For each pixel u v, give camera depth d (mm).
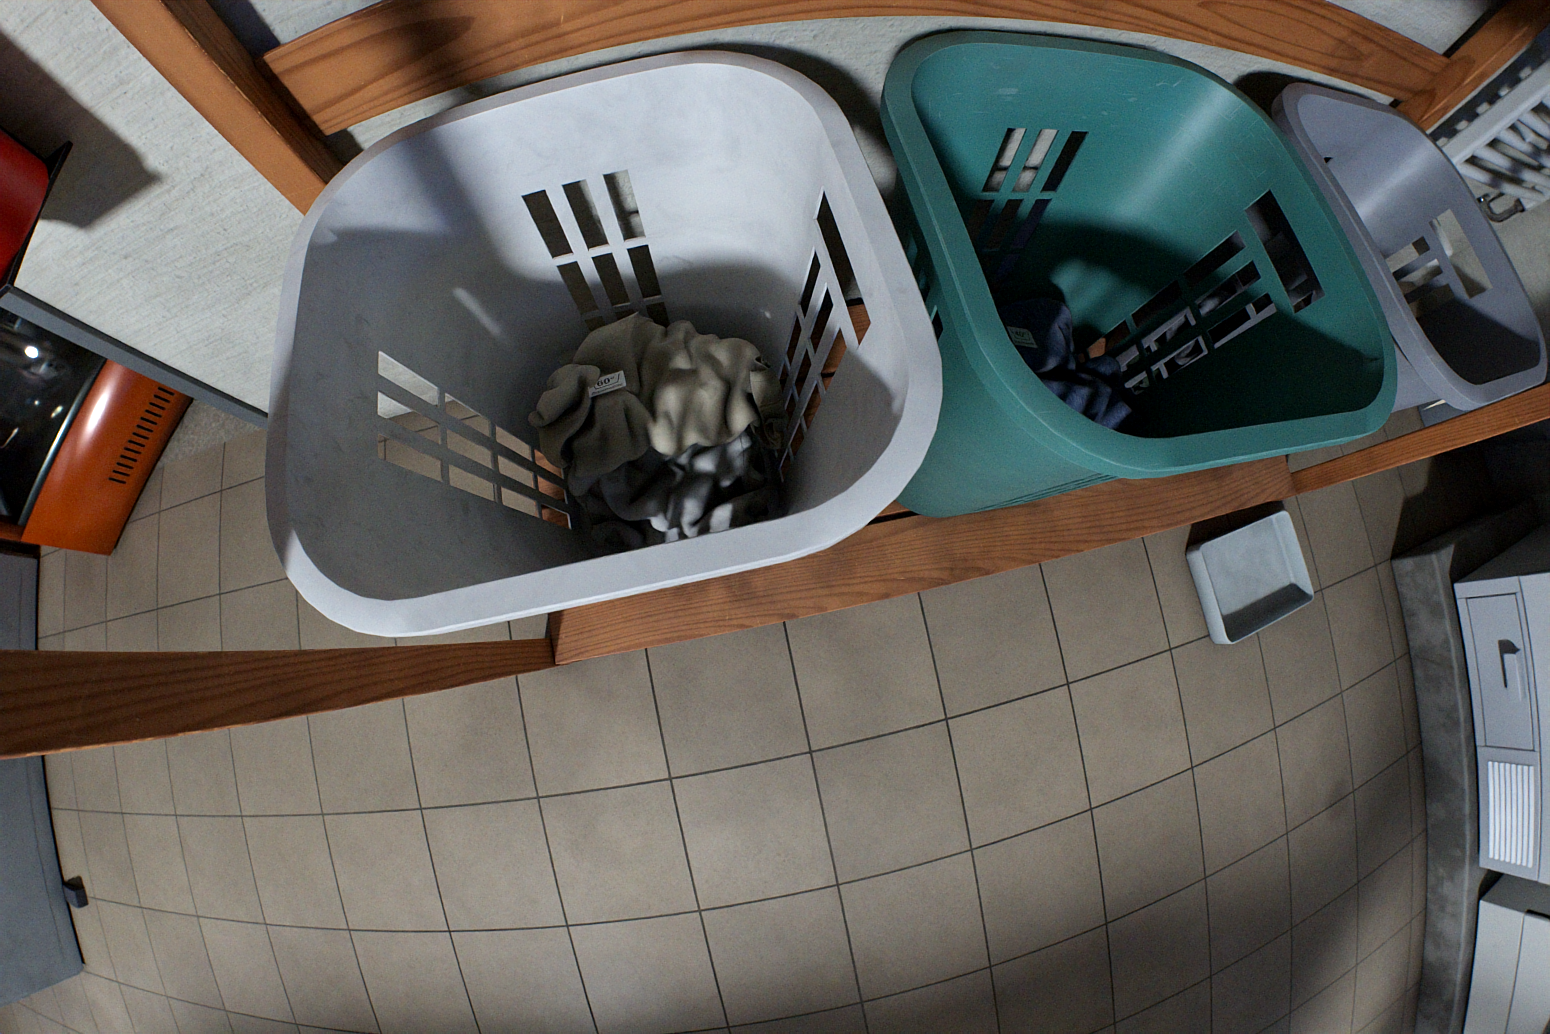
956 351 325
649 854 669
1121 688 704
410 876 657
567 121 317
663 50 344
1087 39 359
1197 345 572
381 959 627
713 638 726
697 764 693
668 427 465
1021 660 715
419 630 229
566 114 312
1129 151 398
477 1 255
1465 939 479
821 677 715
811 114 291
